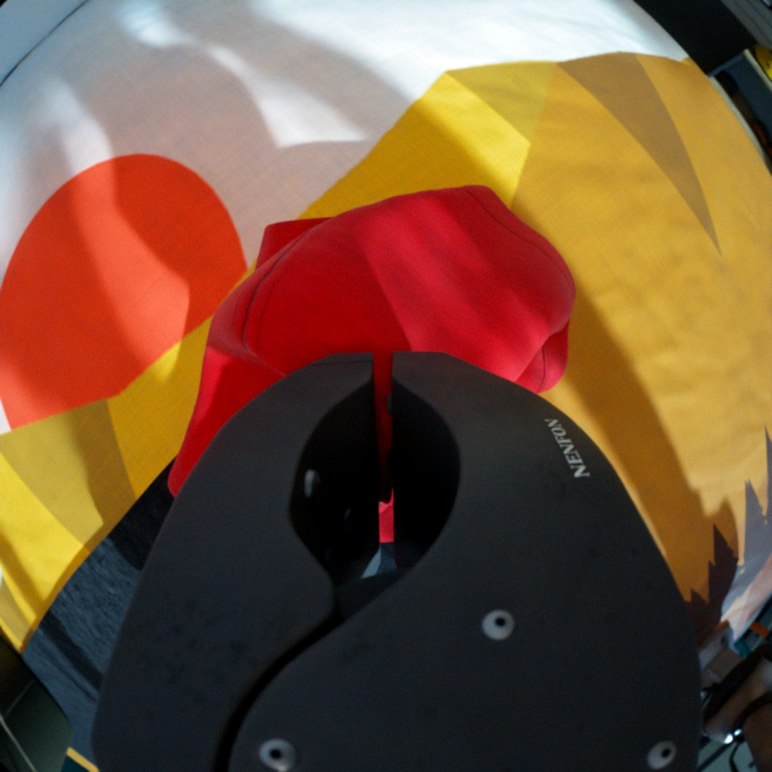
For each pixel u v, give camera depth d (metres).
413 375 0.083
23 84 0.122
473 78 0.175
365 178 0.174
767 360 0.220
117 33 0.136
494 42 0.173
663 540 0.216
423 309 0.130
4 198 0.140
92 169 0.153
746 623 0.265
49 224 0.152
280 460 0.052
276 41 0.159
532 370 0.167
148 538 0.172
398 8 0.164
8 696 0.097
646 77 0.187
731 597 0.245
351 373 0.085
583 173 0.187
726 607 0.246
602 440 0.200
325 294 0.122
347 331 0.121
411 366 0.090
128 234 0.162
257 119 0.164
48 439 0.164
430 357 0.098
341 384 0.078
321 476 0.065
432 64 0.171
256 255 0.172
